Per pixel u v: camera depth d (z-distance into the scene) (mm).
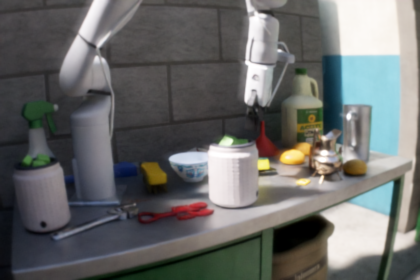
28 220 587
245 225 660
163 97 1131
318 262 1089
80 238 589
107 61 1024
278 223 703
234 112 1272
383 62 2388
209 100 1215
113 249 551
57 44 937
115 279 569
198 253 648
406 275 1655
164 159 1163
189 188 864
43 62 925
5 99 880
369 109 981
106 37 656
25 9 868
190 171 877
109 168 784
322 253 1103
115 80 1045
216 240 631
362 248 2070
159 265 619
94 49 673
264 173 960
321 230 1118
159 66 1109
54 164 611
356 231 2327
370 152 1115
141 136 1112
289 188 824
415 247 1943
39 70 922
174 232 618
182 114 1172
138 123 1101
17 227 619
